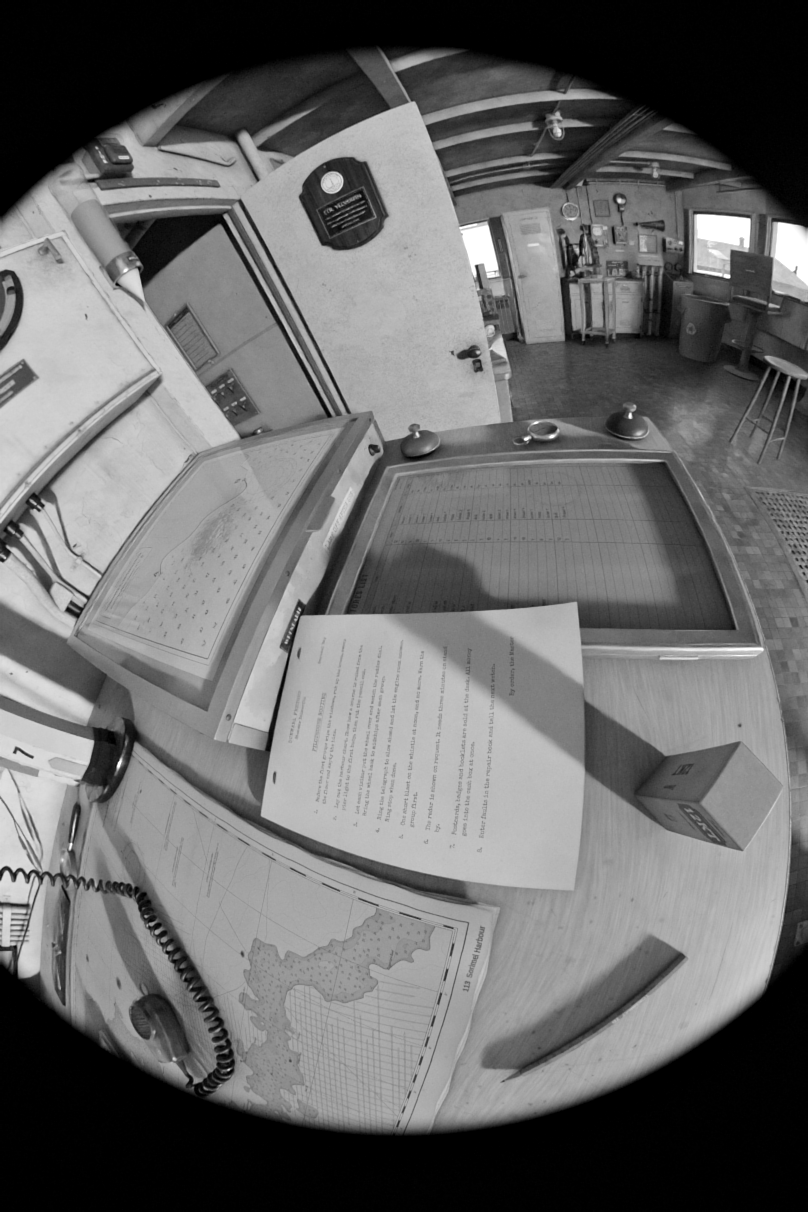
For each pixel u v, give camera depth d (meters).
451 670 0.242
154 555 0.411
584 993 0.078
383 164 0.429
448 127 0.581
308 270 0.809
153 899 0.190
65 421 0.283
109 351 0.316
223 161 0.364
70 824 0.271
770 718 0.129
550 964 0.103
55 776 0.299
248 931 0.162
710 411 1.568
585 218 1.800
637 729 0.181
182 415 0.593
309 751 0.250
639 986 0.065
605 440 0.368
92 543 0.467
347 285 0.862
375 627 0.288
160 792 0.278
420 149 0.370
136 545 0.473
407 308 0.923
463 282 0.791
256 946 0.152
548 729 0.193
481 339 0.978
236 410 1.563
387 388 1.269
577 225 1.927
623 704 0.196
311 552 0.352
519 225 1.994
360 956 0.138
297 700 0.280
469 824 0.179
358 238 0.679
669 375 2.020
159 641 0.306
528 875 0.146
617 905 0.114
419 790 0.204
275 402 1.513
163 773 0.294
